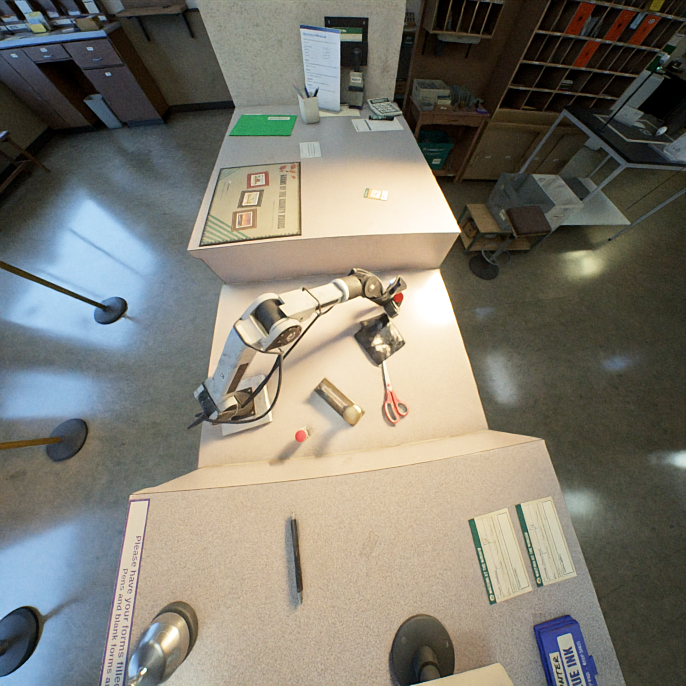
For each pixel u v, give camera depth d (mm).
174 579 289
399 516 335
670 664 933
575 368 1598
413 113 1917
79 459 1232
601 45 1476
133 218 2094
